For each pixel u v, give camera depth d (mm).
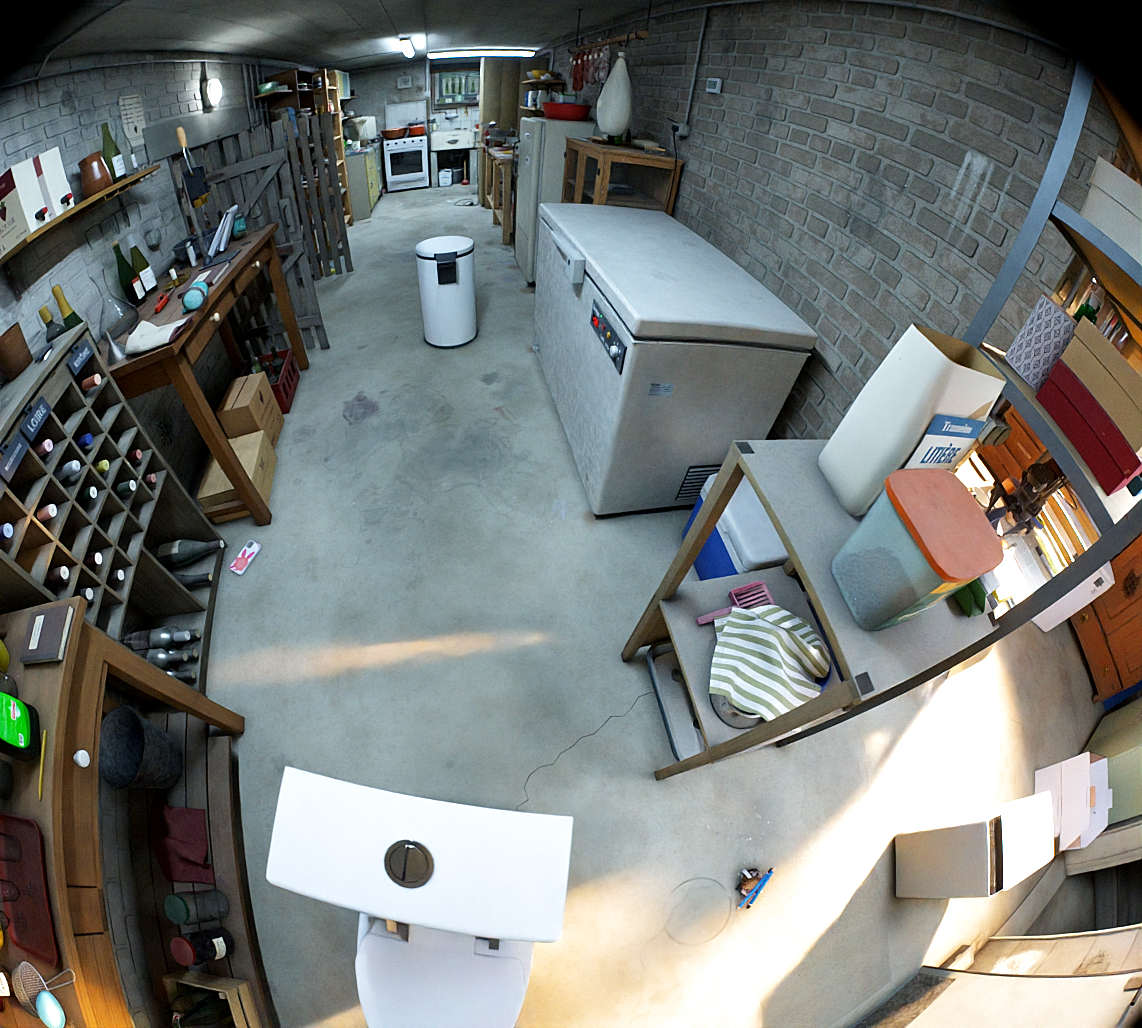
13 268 420
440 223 3721
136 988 537
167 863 835
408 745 1260
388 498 1737
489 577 1580
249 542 1584
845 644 494
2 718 334
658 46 1223
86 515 750
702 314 1055
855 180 786
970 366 457
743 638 980
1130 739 764
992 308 417
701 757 934
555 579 1593
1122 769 731
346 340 2372
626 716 1355
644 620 1202
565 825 476
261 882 969
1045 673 1468
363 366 2218
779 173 1061
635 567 1641
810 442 693
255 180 1323
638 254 1280
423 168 4504
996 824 730
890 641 499
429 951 640
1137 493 358
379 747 1248
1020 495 727
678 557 943
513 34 2051
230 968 722
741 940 977
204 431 1170
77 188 535
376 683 1352
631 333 1090
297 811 451
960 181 477
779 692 896
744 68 888
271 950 854
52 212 408
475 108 4163
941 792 1194
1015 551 888
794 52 646
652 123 1631
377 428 1950
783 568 1144
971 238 541
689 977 919
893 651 491
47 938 226
